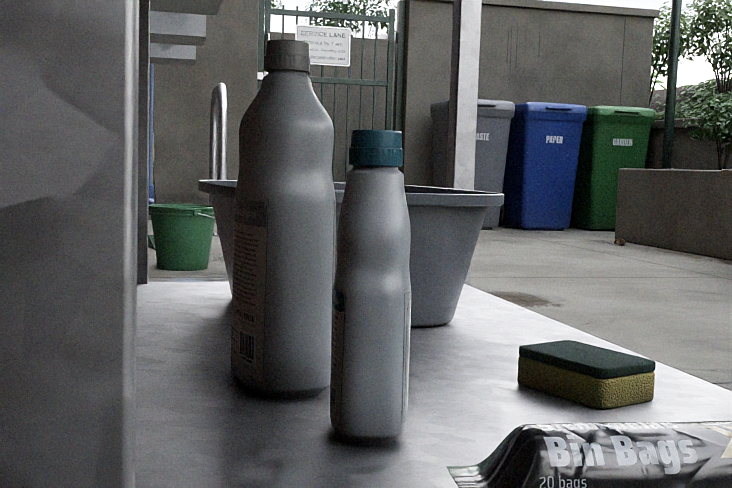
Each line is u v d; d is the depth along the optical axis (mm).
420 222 913
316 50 6289
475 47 1324
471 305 1139
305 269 647
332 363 565
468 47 1322
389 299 541
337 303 553
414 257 925
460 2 1313
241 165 680
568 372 680
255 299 652
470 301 1172
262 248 645
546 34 6577
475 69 1328
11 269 211
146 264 1239
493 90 6518
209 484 483
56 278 214
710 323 2509
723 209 4437
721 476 422
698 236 4637
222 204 1031
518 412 645
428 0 6337
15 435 215
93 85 212
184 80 5980
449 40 6401
